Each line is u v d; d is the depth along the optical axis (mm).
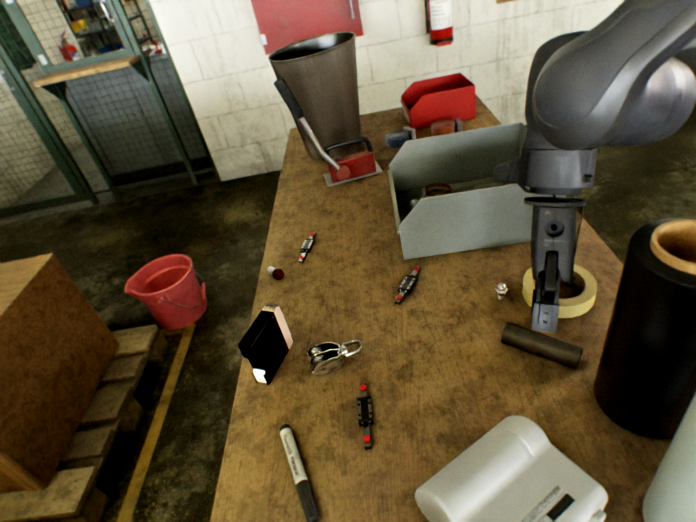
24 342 1414
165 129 3189
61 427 1505
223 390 1783
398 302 756
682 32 335
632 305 429
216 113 3088
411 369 649
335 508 512
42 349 1481
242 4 2687
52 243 3102
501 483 441
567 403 563
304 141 1268
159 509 1436
